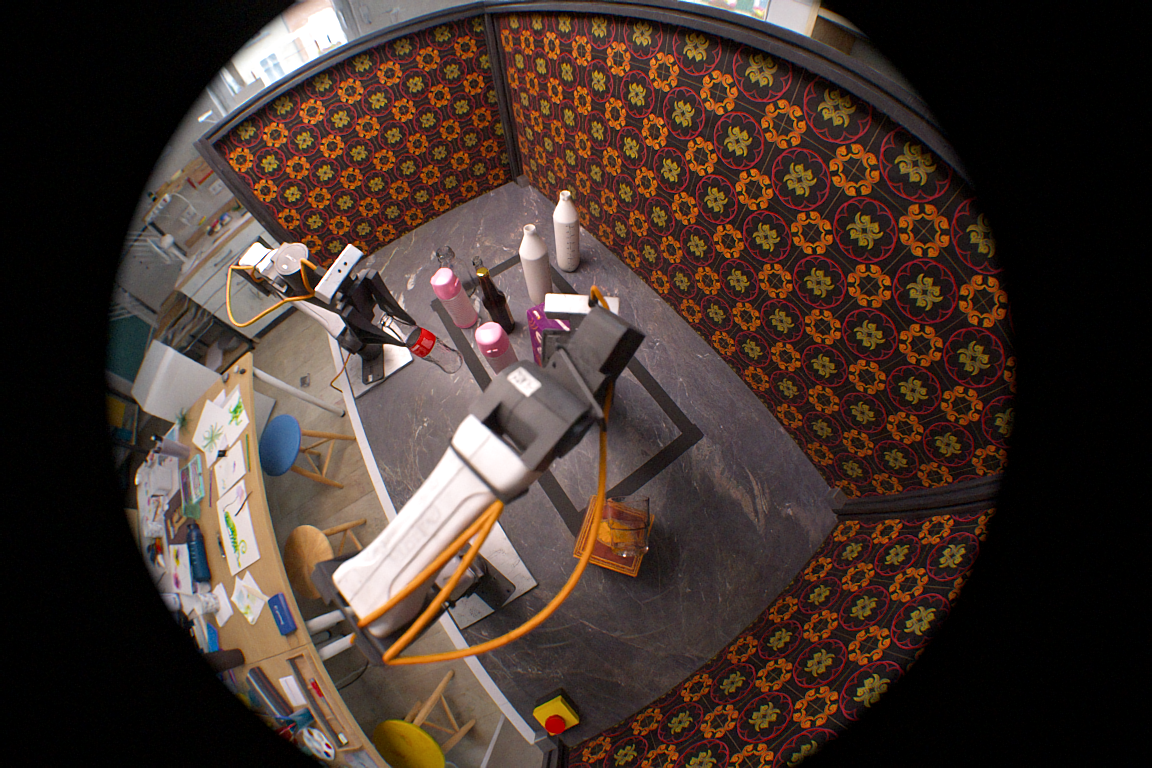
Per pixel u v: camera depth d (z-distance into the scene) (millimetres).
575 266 862
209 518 673
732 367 721
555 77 589
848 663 223
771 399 648
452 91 707
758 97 296
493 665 483
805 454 620
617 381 732
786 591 489
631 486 629
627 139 566
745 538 561
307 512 1373
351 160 699
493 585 540
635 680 456
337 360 814
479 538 172
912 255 238
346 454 1512
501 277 893
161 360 849
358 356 797
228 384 905
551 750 374
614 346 234
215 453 777
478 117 826
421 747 585
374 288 429
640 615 516
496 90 766
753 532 564
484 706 965
